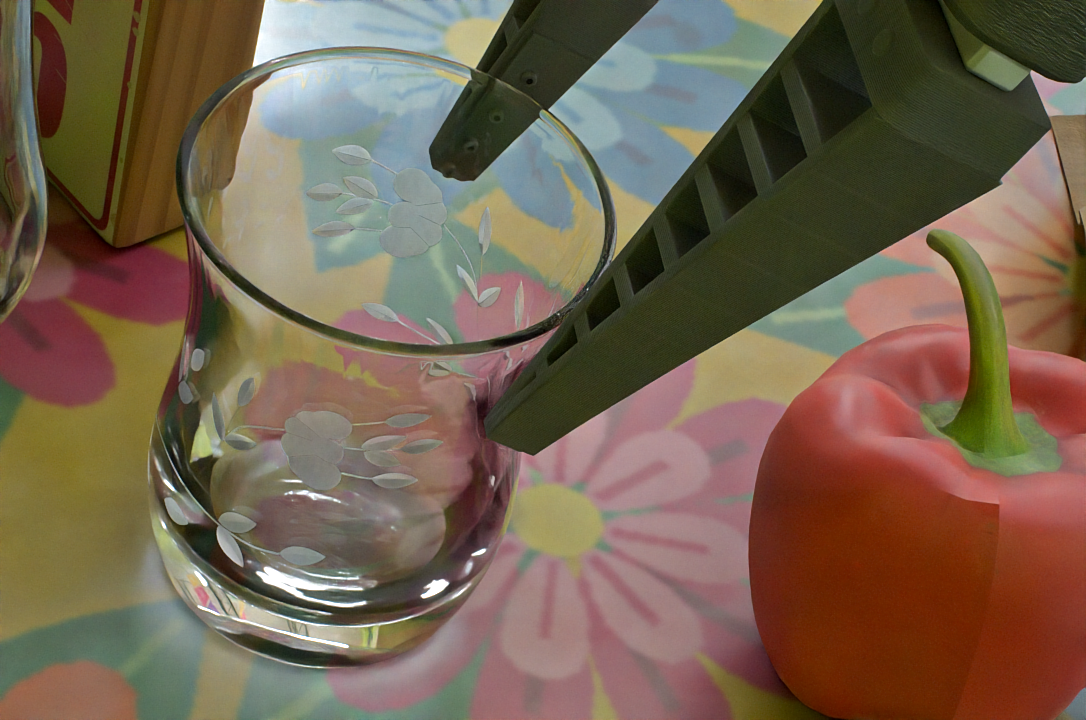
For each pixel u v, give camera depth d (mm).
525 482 670
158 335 678
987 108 489
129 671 614
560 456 677
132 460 652
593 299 545
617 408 691
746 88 776
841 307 728
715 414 696
